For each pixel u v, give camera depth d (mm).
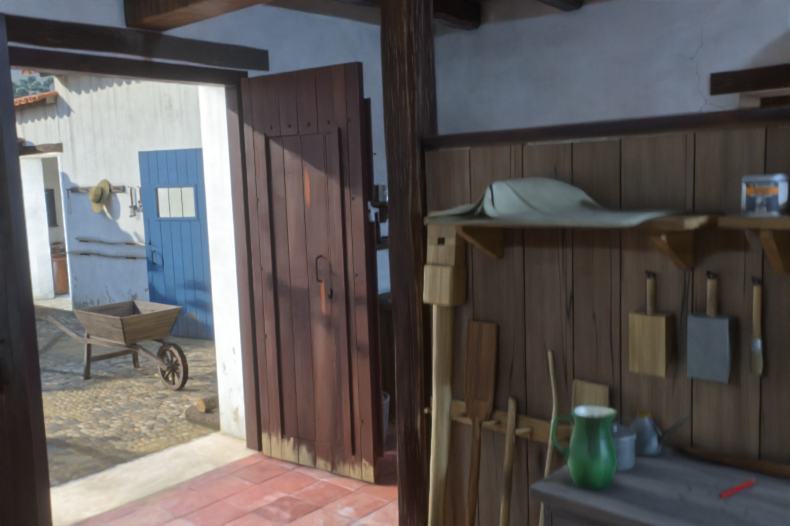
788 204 1963
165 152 7987
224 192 4742
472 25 5428
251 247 4428
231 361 4896
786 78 4234
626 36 4795
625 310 2297
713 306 2082
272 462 4486
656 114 4727
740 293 2067
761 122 1972
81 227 9897
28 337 2662
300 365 4311
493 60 5445
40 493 2726
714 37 4459
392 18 2715
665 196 2175
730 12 4389
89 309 6616
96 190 9232
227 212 4746
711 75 4486
